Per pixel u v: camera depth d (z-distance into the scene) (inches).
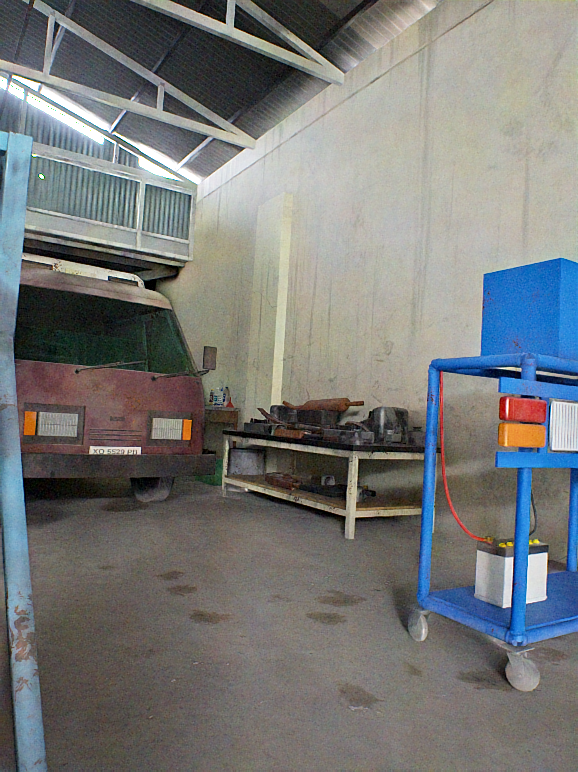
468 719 61.61
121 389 160.61
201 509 186.76
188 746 53.62
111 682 65.32
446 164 182.04
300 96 260.52
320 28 219.70
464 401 168.82
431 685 69.45
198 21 201.33
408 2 197.73
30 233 319.74
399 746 55.69
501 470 156.16
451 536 165.62
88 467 147.23
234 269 304.98
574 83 145.98
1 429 26.02
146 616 87.21
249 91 267.39
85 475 146.78
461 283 173.23
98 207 329.90
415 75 197.34
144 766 50.07
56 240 326.82
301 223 252.37
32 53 285.79
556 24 151.54
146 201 344.45
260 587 105.79
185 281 362.80
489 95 169.30
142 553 125.23
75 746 52.31
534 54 156.86
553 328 76.01
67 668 68.03
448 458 172.22
